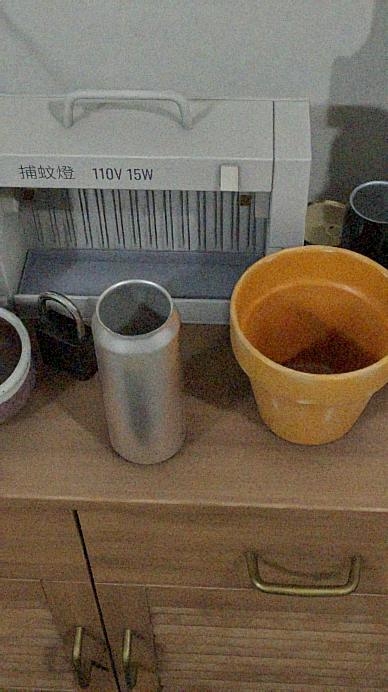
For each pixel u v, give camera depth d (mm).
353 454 763
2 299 842
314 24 808
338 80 851
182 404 726
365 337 763
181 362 689
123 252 898
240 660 1019
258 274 736
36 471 759
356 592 862
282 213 748
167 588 873
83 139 726
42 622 969
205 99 759
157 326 712
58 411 799
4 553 834
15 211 807
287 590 780
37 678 1096
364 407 749
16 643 1012
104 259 907
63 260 911
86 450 771
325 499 736
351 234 798
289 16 804
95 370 825
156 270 900
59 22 821
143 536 793
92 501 743
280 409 722
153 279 892
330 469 754
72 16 815
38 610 948
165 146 718
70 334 790
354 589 781
